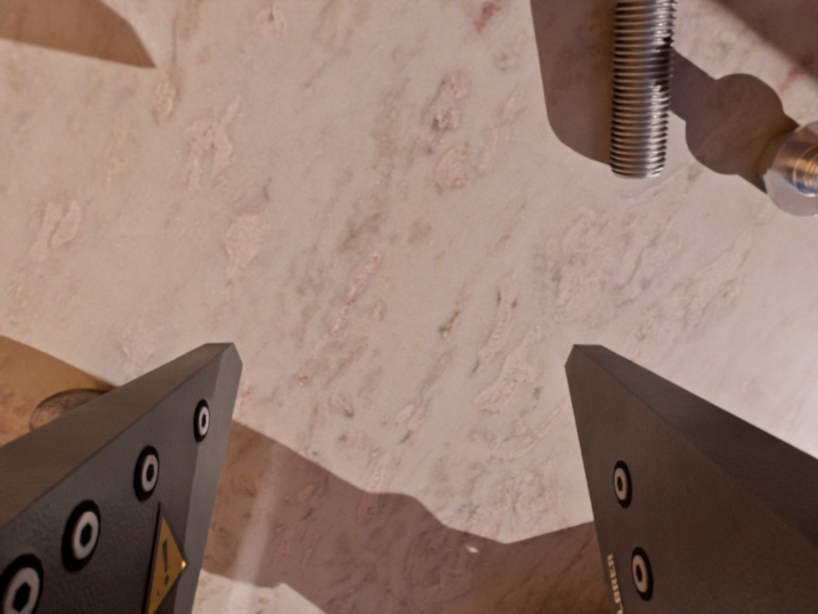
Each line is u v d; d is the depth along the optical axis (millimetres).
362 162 195
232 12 176
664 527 87
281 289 211
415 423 236
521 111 192
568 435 242
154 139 189
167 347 217
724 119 197
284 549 257
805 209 194
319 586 266
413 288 214
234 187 196
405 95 188
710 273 218
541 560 268
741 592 67
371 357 223
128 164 191
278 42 180
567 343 226
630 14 167
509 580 272
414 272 211
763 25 186
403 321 218
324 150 193
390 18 179
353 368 225
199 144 190
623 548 103
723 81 192
